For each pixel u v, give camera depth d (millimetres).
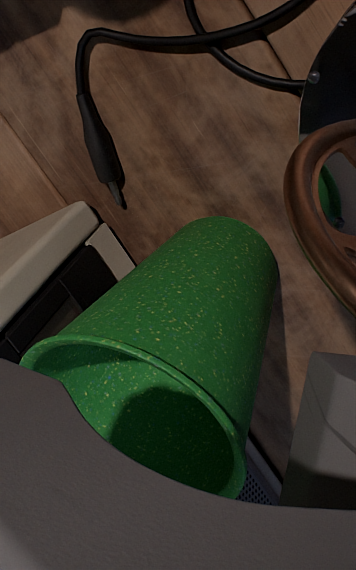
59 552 64
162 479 79
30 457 83
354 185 196
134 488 77
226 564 65
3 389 110
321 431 134
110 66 242
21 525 68
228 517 73
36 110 272
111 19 230
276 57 214
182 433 234
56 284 249
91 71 248
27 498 73
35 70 260
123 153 264
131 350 170
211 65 223
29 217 315
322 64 179
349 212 203
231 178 247
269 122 226
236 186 248
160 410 244
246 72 215
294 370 292
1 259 266
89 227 276
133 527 69
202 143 244
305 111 190
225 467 202
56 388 110
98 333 181
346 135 143
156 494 76
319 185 202
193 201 262
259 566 65
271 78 213
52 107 267
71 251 264
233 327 200
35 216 312
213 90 229
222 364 185
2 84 272
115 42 235
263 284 233
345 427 124
